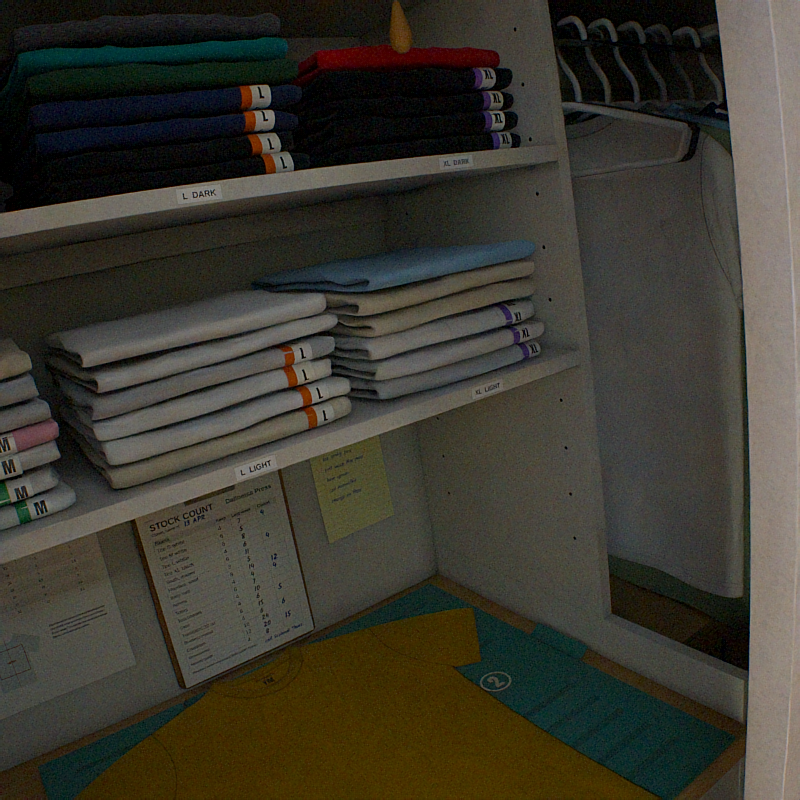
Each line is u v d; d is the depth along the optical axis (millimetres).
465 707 893
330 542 1136
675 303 874
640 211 883
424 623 1102
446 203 991
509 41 815
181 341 611
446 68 751
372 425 707
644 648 897
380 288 724
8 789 848
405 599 1191
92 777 852
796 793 509
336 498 1140
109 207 545
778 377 426
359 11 914
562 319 871
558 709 866
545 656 977
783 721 480
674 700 850
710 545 918
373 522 1183
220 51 596
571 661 956
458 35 880
